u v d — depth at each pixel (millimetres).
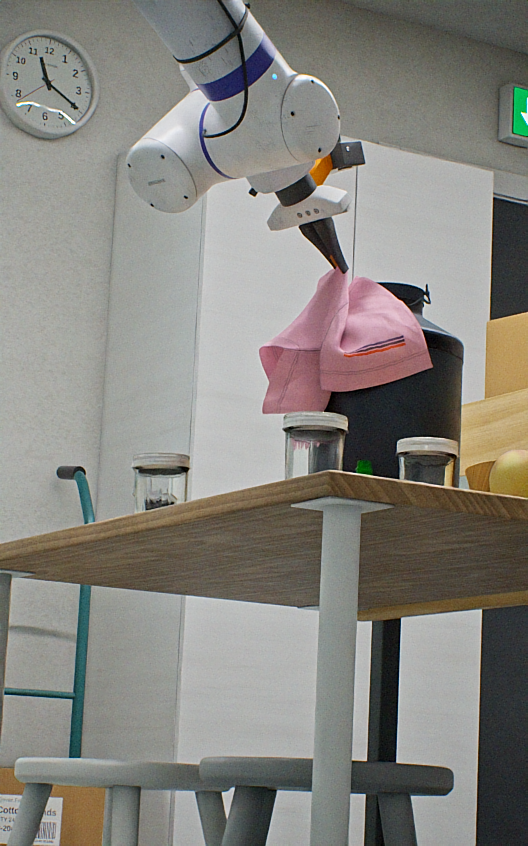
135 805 2695
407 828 2326
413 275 4819
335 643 2195
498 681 5343
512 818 5307
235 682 4434
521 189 5585
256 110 2410
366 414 2655
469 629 4763
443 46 5534
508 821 5299
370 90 5392
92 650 4743
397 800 2335
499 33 5543
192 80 2603
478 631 4775
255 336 4578
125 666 4593
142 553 2727
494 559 2632
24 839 2784
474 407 3137
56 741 4698
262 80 2396
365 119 5371
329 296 2723
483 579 2841
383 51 5431
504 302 5521
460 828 4676
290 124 2408
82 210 4916
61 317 4850
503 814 5294
